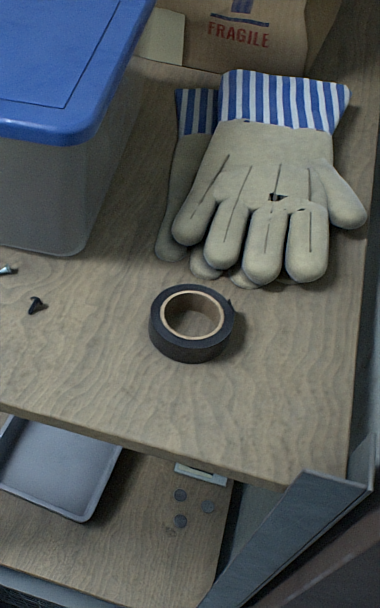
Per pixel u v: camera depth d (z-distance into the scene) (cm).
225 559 89.9
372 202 54.9
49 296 39.9
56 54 35.4
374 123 51.7
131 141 50.2
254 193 42.5
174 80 55.7
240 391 35.5
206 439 33.6
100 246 42.8
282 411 34.7
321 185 43.5
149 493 87.5
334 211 42.0
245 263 39.4
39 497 86.6
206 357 36.3
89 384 35.8
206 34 53.1
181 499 86.7
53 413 34.6
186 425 34.1
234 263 40.0
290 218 41.5
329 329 38.4
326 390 35.6
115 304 39.5
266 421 34.3
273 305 39.6
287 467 32.6
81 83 33.7
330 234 43.6
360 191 46.4
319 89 50.8
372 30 61.2
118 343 37.6
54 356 37.0
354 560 32.9
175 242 41.9
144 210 45.1
